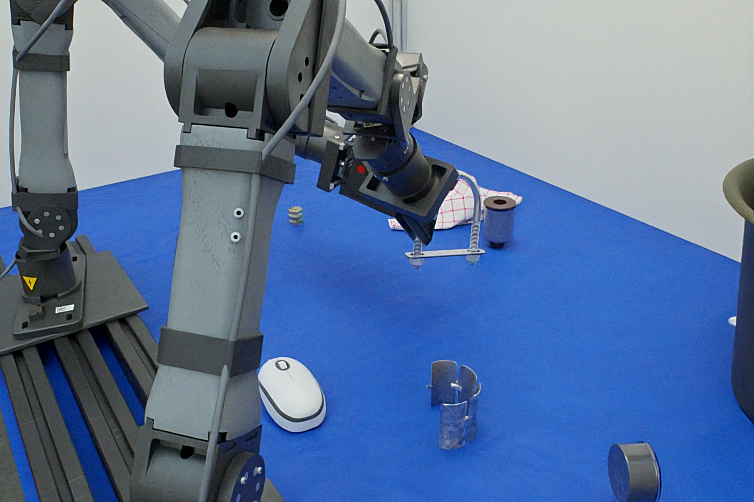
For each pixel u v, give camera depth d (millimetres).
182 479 424
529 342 858
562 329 882
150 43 792
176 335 430
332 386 788
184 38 436
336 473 670
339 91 591
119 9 761
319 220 1186
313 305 943
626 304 931
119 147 1333
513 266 1030
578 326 887
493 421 732
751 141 964
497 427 724
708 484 650
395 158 743
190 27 439
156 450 437
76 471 624
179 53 432
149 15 774
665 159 1088
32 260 819
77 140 1286
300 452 696
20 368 773
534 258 1051
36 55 739
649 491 580
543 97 1268
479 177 1349
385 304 942
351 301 950
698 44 991
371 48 602
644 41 1063
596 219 1170
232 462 434
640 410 743
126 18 773
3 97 1192
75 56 1230
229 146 421
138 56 1289
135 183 1353
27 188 807
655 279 989
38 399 716
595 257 1051
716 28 963
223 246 425
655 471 581
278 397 724
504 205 1046
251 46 420
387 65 627
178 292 433
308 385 735
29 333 799
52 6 715
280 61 412
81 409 717
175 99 440
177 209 1238
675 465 672
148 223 1187
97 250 1100
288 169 451
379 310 929
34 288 846
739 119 970
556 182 1299
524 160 1355
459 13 1398
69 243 1033
